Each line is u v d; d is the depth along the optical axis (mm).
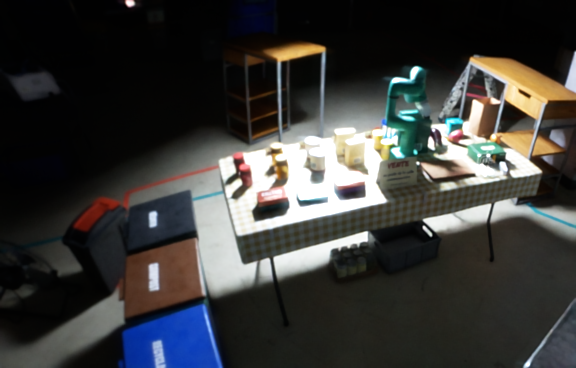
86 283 2141
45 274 1869
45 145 2864
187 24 7825
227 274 2485
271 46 3121
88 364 1758
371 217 2064
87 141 3229
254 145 3719
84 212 1925
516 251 3165
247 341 2161
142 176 3096
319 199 1963
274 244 1831
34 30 3512
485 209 3512
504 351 2445
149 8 5440
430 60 6705
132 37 6574
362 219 2039
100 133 3574
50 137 3375
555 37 9576
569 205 3820
